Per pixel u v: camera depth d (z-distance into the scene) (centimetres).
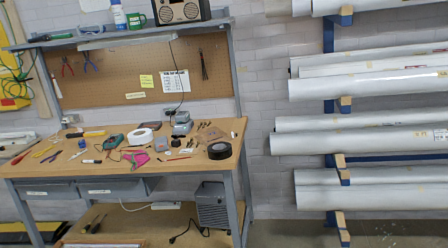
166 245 215.8
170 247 213.5
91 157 193.9
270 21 200.7
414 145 174.9
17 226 278.4
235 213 179.6
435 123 186.1
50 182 191.3
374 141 177.7
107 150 200.9
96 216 258.2
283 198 248.1
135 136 202.2
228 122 219.3
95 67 224.4
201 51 212.1
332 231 236.2
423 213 234.1
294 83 156.6
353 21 193.4
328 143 182.4
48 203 288.8
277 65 210.2
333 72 168.0
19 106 239.8
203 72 212.5
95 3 213.4
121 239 220.0
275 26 201.3
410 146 175.6
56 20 222.5
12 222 292.6
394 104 208.0
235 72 211.8
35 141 248.8
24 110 255.0
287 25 200.0
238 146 181.1
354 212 242.8
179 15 185.0
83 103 241.3
